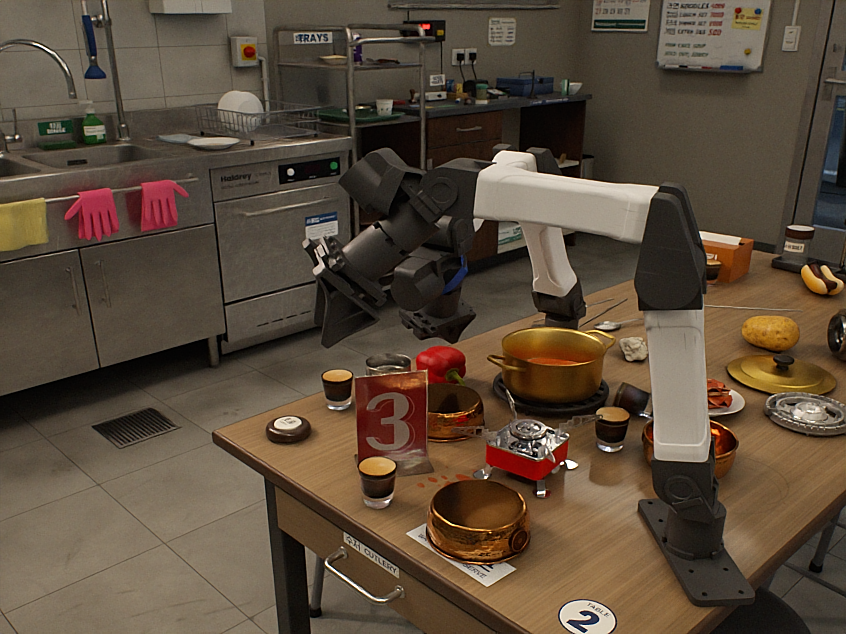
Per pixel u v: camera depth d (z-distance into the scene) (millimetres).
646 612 883
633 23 4774
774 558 972
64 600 1958
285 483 1141
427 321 1239
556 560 967
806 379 1398
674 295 827
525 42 4763
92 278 2743
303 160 3192
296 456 1194
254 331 3283
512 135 4896
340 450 1210
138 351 2941
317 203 3220
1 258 2531
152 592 1985
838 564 2081
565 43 5005
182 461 2562
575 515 1053
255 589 1995
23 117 3044
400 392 1133
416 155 3894
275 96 3749
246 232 3114
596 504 1077
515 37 4694
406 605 1013
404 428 1157
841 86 4088
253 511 2306
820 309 1777
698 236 869
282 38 3559
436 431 1226
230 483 2443
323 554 1130
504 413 1321
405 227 927
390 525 1034
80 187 2630
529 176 870
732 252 1918
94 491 2403
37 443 2671
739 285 1933
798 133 4287
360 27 3706
